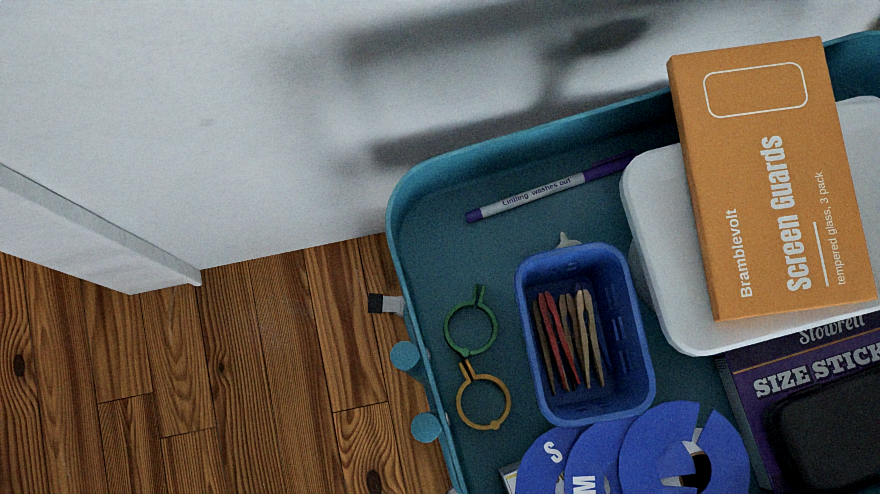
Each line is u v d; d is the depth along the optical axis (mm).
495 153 623
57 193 865
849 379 580
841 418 570
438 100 829
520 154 647
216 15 579
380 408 1319
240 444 1311
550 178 674
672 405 572
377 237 1368
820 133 569
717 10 752
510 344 651
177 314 1349
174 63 636
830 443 567
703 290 570
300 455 1307
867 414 570
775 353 618
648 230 575
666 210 580
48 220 887
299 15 603
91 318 1349
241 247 1268
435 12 643
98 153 781
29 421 1321
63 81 627
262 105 750
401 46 690
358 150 930
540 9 675
